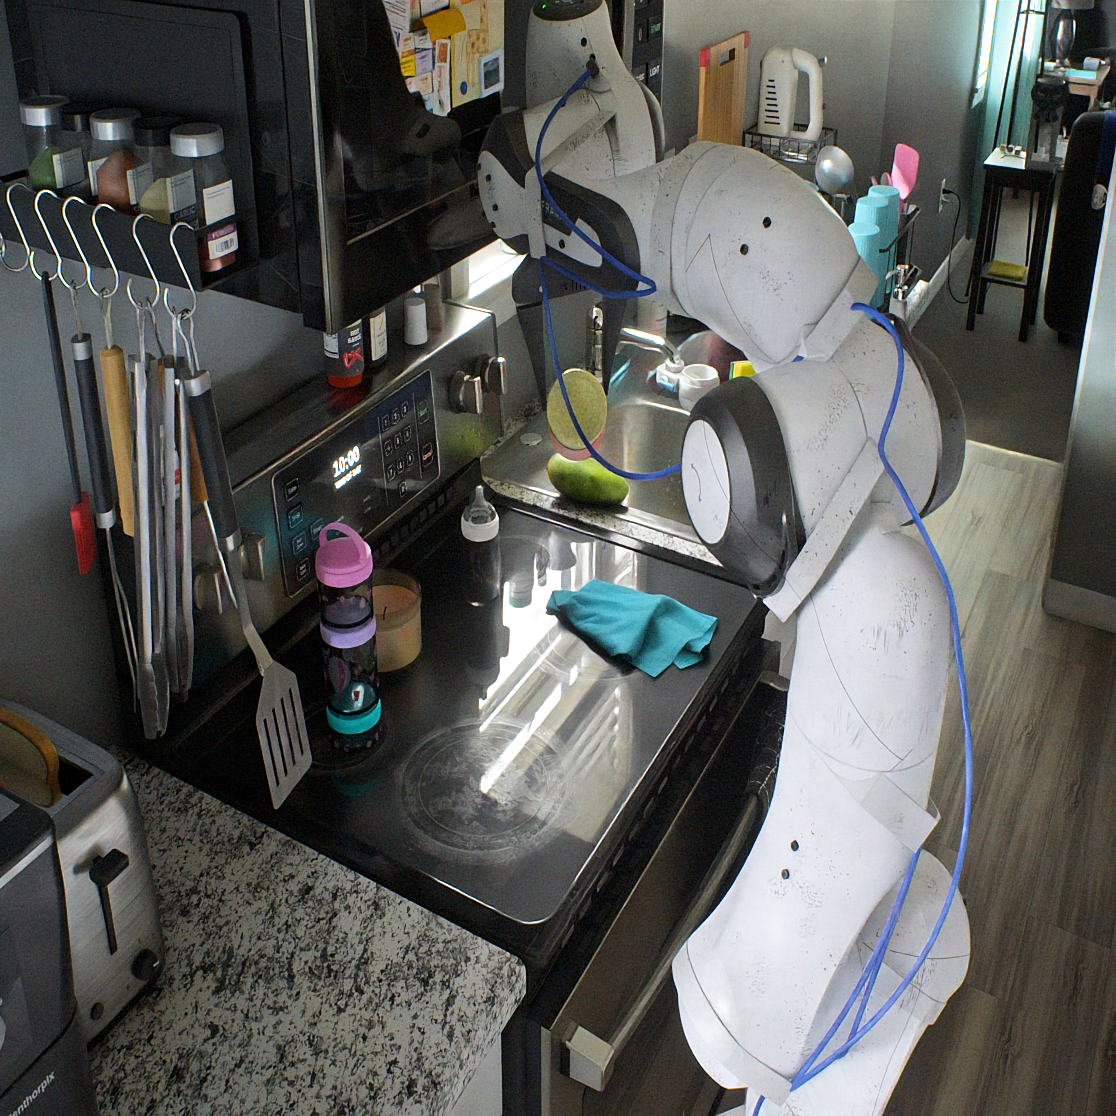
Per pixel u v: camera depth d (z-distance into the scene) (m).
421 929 1.300
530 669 1.677
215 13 1.081
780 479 0.793
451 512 2.001
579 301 2.518
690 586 1.850
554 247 1.034
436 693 1.632
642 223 0.937
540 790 1.477
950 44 5.292
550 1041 1.300
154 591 1.213
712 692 1.649
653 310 2.583
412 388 1.783
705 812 1.670
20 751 1.172
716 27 2.915
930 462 0.842
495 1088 1.333
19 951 0.903
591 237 0.974
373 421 1.709
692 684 1.651
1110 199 3.259
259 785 1.482
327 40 1.057
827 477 0.804
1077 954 2.616
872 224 2.583
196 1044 1.182
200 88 1.118
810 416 0.806
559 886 1.350
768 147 2.930
